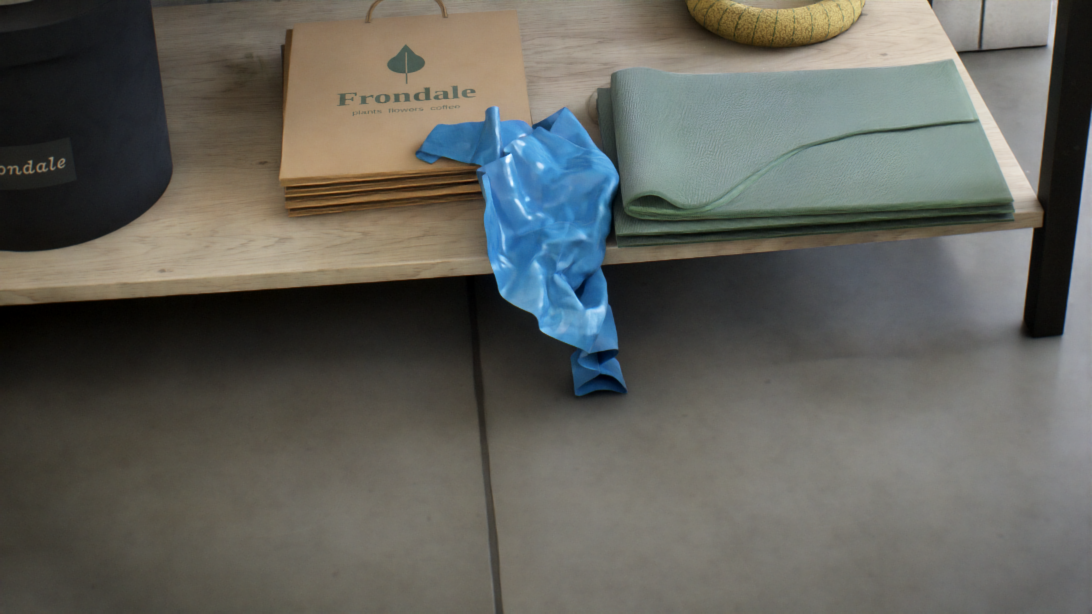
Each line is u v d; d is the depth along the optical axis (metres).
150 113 1.891
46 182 1.815
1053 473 1.748
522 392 1.881
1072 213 1.869
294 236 1.865
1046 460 1.765
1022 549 1.659
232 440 1.821
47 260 1.833
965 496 1.725
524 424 1.837
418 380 1.901
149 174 1.902
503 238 1.826
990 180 1.873
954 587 1.621
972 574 1.634
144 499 1.745
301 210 1.888
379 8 2.296
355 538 1.697
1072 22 1.771
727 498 1.735
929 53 2.166
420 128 1.956
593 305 1.812
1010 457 1.771
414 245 1.848
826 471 1.764
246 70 2.166
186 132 2.046
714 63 2.157
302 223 1.885
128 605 1.620
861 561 1.655
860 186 1.871
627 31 2.230
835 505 1.722
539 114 2.065
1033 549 1.658
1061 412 1.826
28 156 1.798
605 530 1.701
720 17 2.185
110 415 1.855
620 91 2.024
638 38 2.214
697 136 1.959
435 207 1.907
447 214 1.895
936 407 1.842
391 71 2.064
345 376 1.909
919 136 1.953
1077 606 1.592
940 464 1.766
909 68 2.069
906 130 1.965
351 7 2.300
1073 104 1.812
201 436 1.827
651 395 1.873
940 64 2.068
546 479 1.765
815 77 2.058
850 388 1.873
